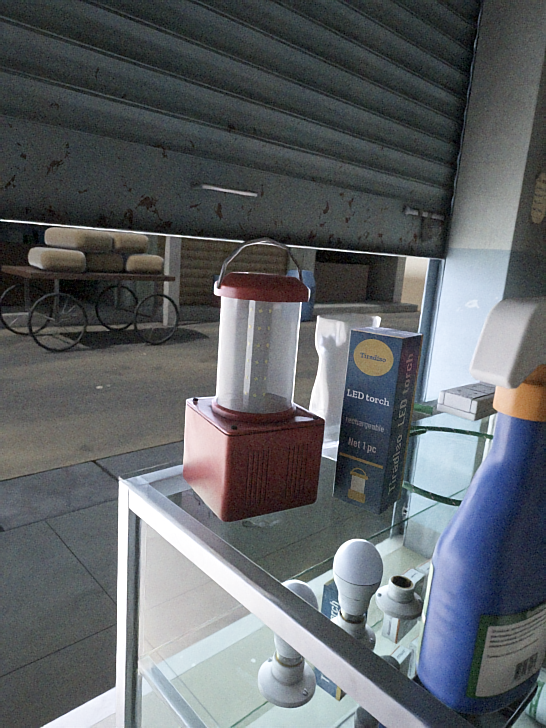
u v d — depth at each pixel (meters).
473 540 0.265
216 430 0.450
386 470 0.477
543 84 1.594
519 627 0.266
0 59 0.853
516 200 1.658
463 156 1.774
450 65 1.685
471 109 1.739
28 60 0.883
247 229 1.264
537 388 0.253
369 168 1.525
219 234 1.212
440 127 1.736
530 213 1.725
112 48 0.967
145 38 1.008
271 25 1.199
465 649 0.267
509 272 1.711
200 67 1.101
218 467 0.450
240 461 0.441
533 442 0.261
